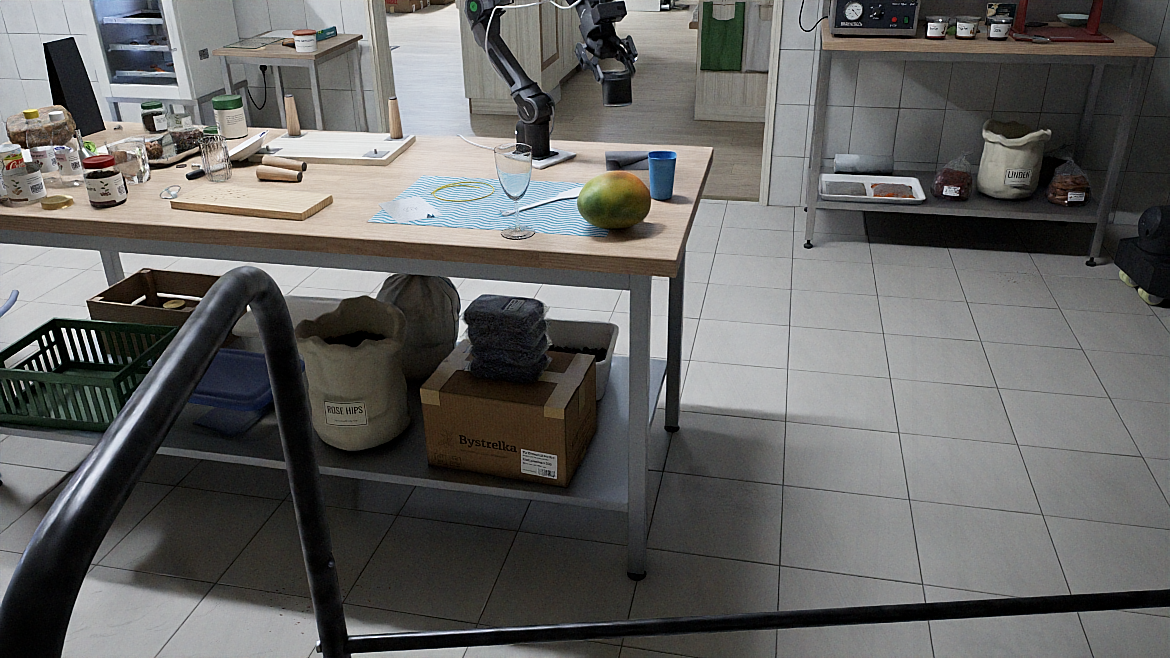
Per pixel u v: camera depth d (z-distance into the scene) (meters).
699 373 3.119
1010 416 2.846
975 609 1.025
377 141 2.522
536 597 2.179
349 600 2.181
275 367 0.834
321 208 2.080
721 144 5.635
